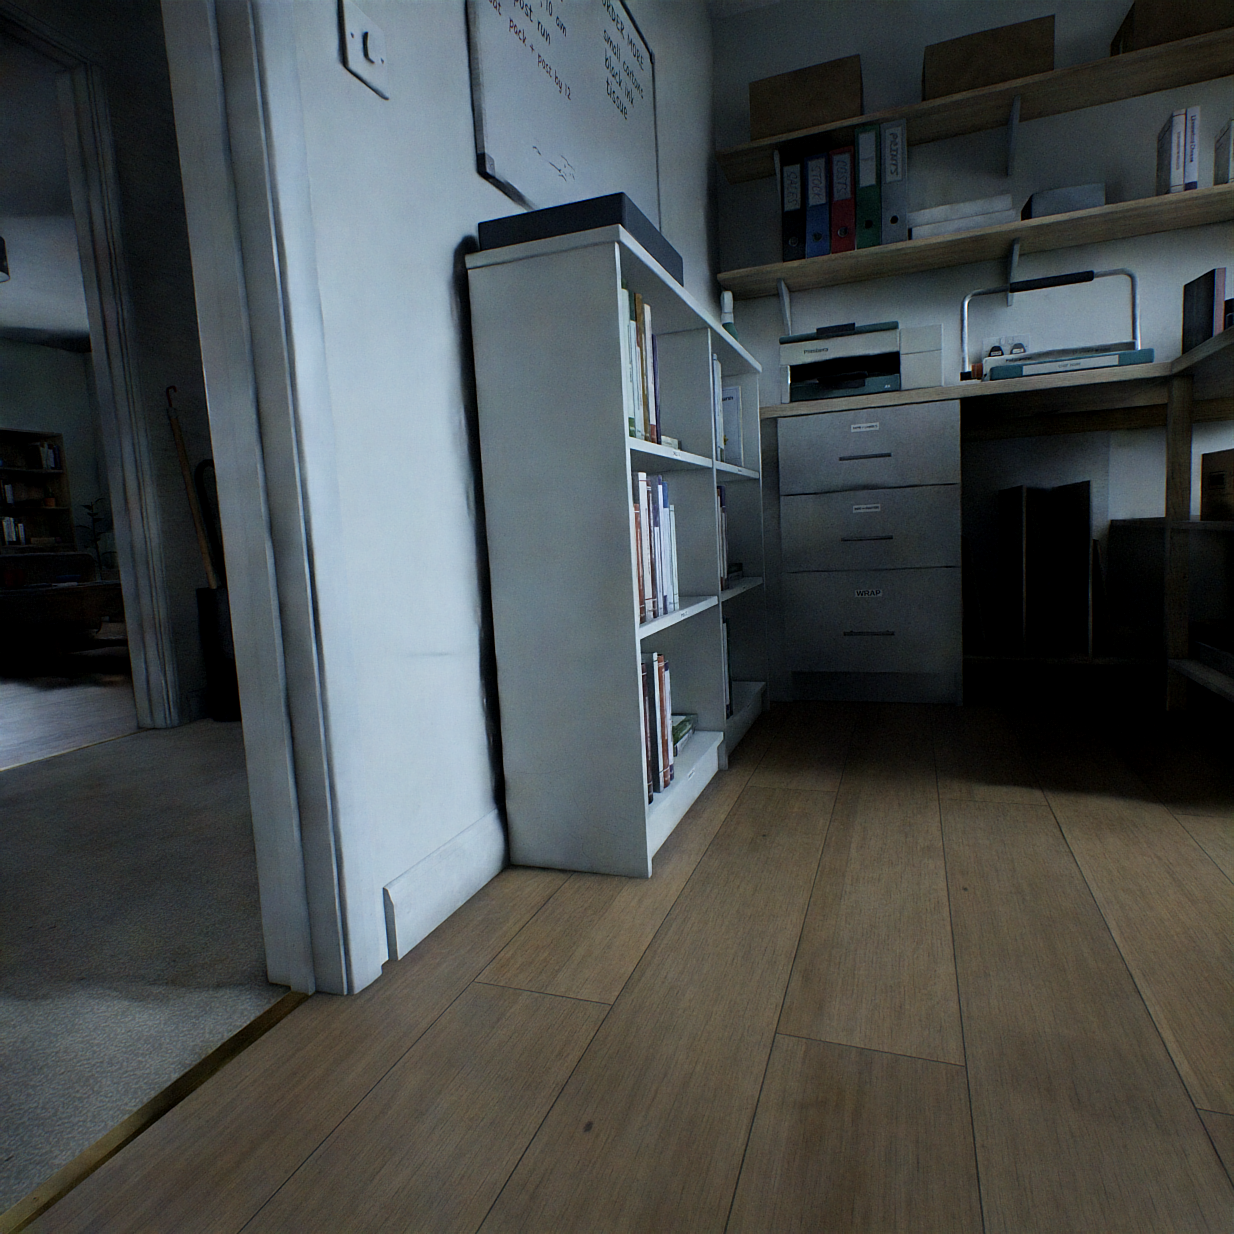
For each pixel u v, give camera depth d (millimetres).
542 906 1194
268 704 962
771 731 2117
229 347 920
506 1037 889
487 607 1332
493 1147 732
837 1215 643
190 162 923
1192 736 1877
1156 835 1334
